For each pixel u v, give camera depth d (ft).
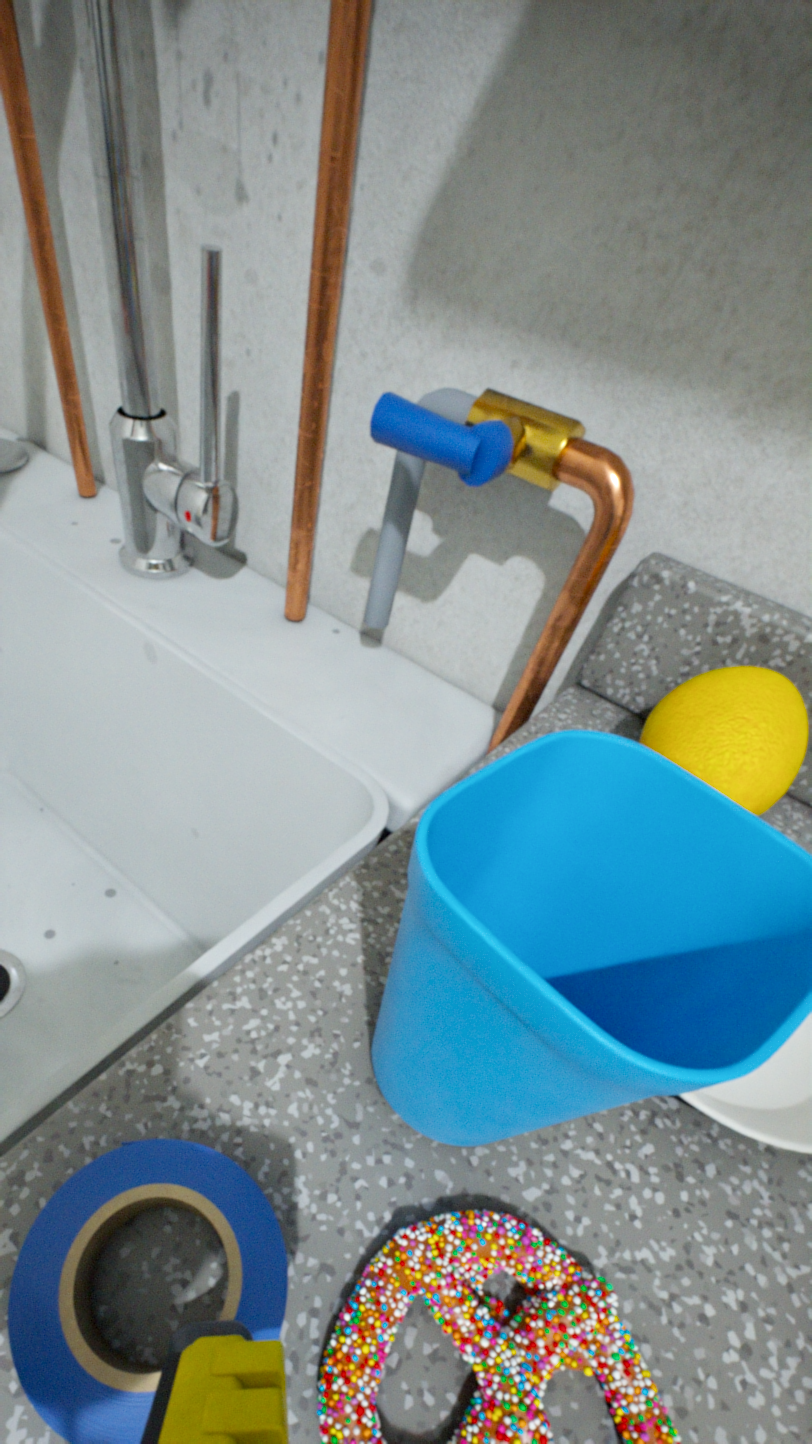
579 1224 0.523
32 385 1.553
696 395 0.729
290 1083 0.573
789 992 0.300
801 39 0.547
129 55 0.799
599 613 0.946
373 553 1.159
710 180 0.628
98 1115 0.542
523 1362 0.430
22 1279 0.415
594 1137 0.567
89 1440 0.372
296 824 1.213
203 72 0.883
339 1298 0.478
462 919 0.290
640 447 0.793
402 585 1.157
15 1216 0.492
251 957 0.647
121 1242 0.488
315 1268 0.488
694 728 0.710
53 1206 0.442
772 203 0.610
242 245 0.990
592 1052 0.267
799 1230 0.535
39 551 1.339
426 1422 0.439
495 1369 0.424
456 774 1.066
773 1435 0.451
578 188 0.695
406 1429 0.436
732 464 0.743
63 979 1.879
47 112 1.086
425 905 0.315
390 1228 0.509
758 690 0.688
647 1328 0.484
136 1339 0.453
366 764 1.032
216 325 0.918
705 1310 0.494
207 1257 0.487
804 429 0.685
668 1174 0.554
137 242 0.930
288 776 1.142
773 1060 0.606
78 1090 0.719
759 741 0.675
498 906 0.506
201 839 1.539
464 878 0.452
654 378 0.745
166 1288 0.473
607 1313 0.457
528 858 0.461
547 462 0.765
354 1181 0.528
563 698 0.961
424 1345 0.465
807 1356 0.482
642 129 0.639
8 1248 0.479
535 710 1.119
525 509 0.931
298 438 0.997
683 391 0.734
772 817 0.841
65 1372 0.389
